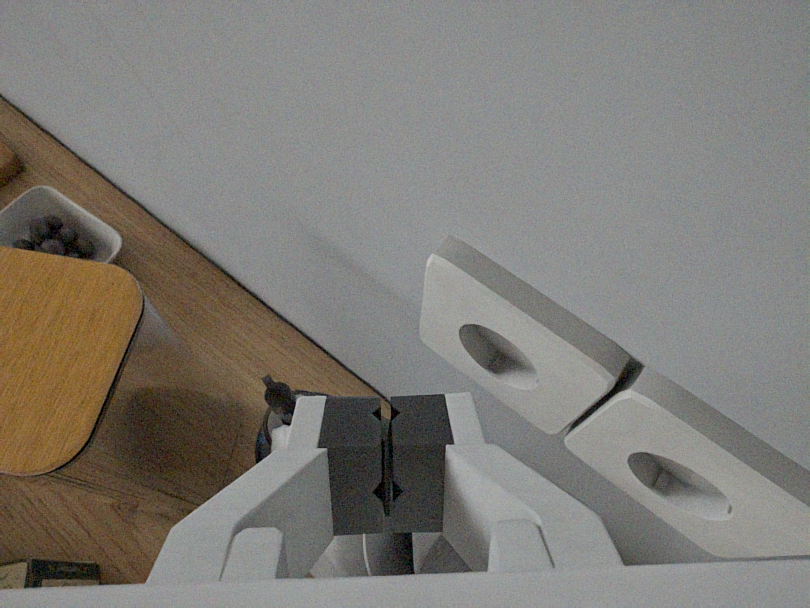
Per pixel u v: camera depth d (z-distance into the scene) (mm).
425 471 84
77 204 495
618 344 184
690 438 174
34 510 410
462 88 145
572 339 185
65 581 347
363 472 84
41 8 310
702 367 165
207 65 230
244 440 437
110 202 532
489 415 323
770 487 166
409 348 328
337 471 84
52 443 227
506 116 142
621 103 118
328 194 245
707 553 263
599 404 208
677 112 111
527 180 155
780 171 106
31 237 487
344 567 233
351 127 193
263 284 447
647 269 149
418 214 207
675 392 177
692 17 96
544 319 188
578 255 164
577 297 180
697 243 132
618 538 334
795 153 102
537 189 155
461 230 196
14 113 578
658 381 179
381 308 309
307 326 455
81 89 377
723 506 203
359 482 85
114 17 255
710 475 183
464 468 79
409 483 85
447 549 401
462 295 205
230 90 233
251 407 448
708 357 159
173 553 62
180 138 319
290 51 183
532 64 125
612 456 222
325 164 226
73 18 290
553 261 174
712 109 106
